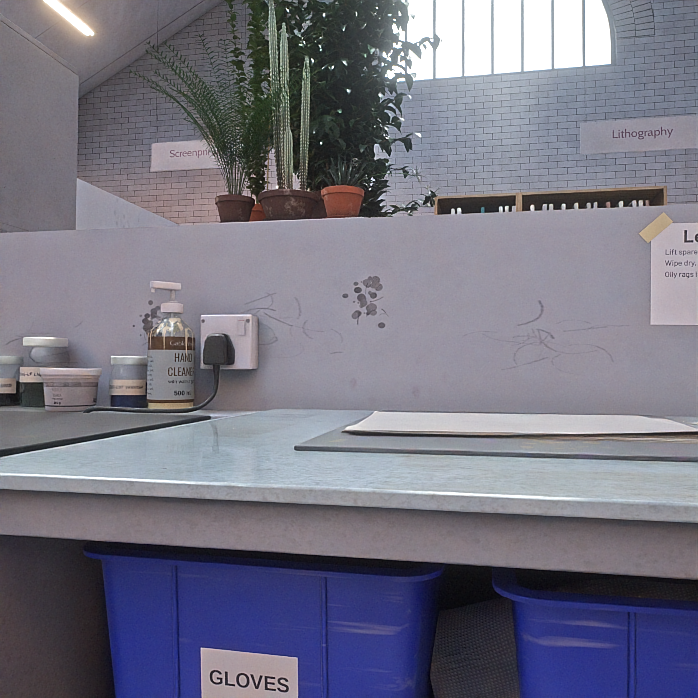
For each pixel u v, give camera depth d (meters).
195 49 9.757
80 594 0.528
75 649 0.521
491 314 1.003
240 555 0.729
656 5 8.468
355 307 1.046
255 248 1.084
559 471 0.422
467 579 0.984
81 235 1.150
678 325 0.949
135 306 1.124
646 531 0.337
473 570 0.983
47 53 1.586
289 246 1.072
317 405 1.053
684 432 0.574
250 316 1.044
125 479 0.387
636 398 0.957
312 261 1.063
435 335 1.019
